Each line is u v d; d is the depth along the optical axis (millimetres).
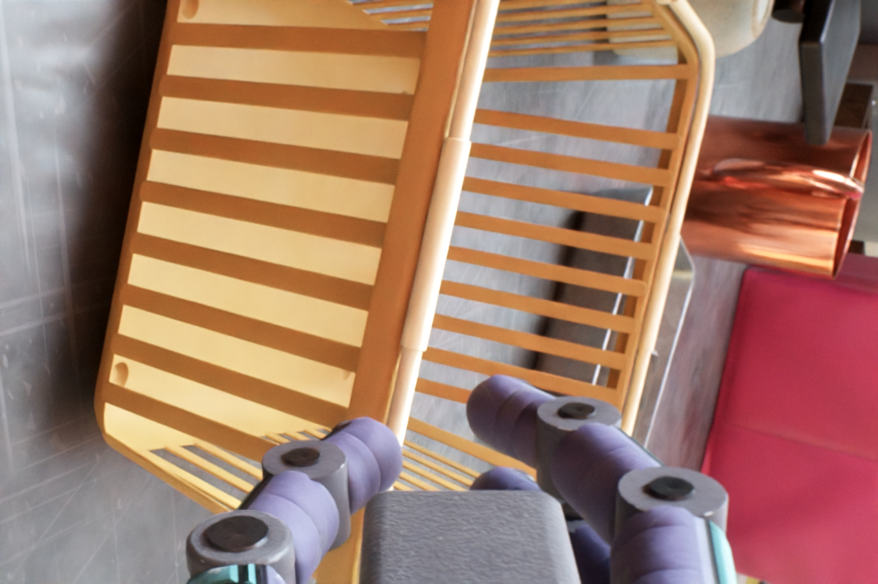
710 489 122
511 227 326
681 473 126
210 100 210
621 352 316
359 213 320
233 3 247
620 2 468
